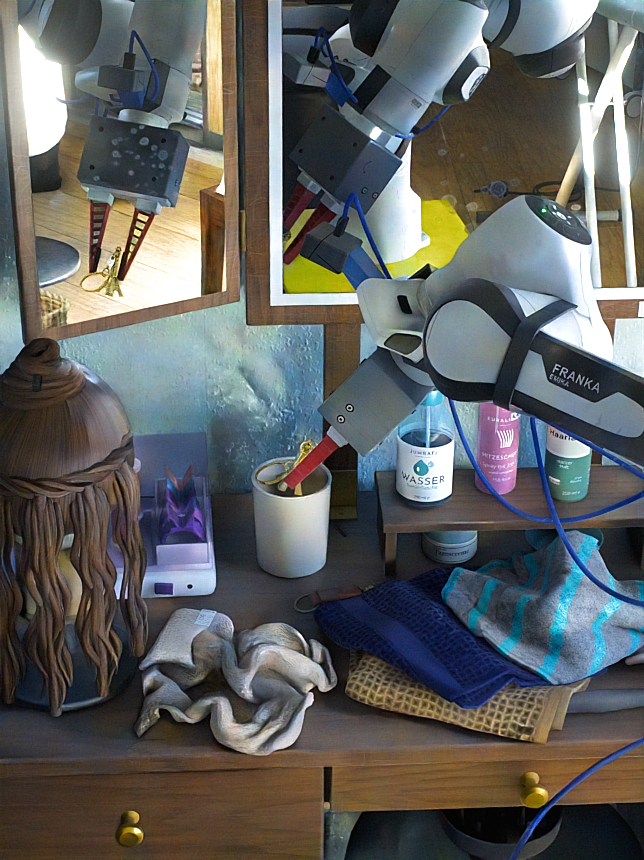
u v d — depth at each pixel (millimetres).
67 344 2020
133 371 2041
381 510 1938
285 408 2076
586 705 1728
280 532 1916
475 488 1978
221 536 2018
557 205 1549
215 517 2052
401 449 1920
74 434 1608
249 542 2008
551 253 1511
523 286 1529
